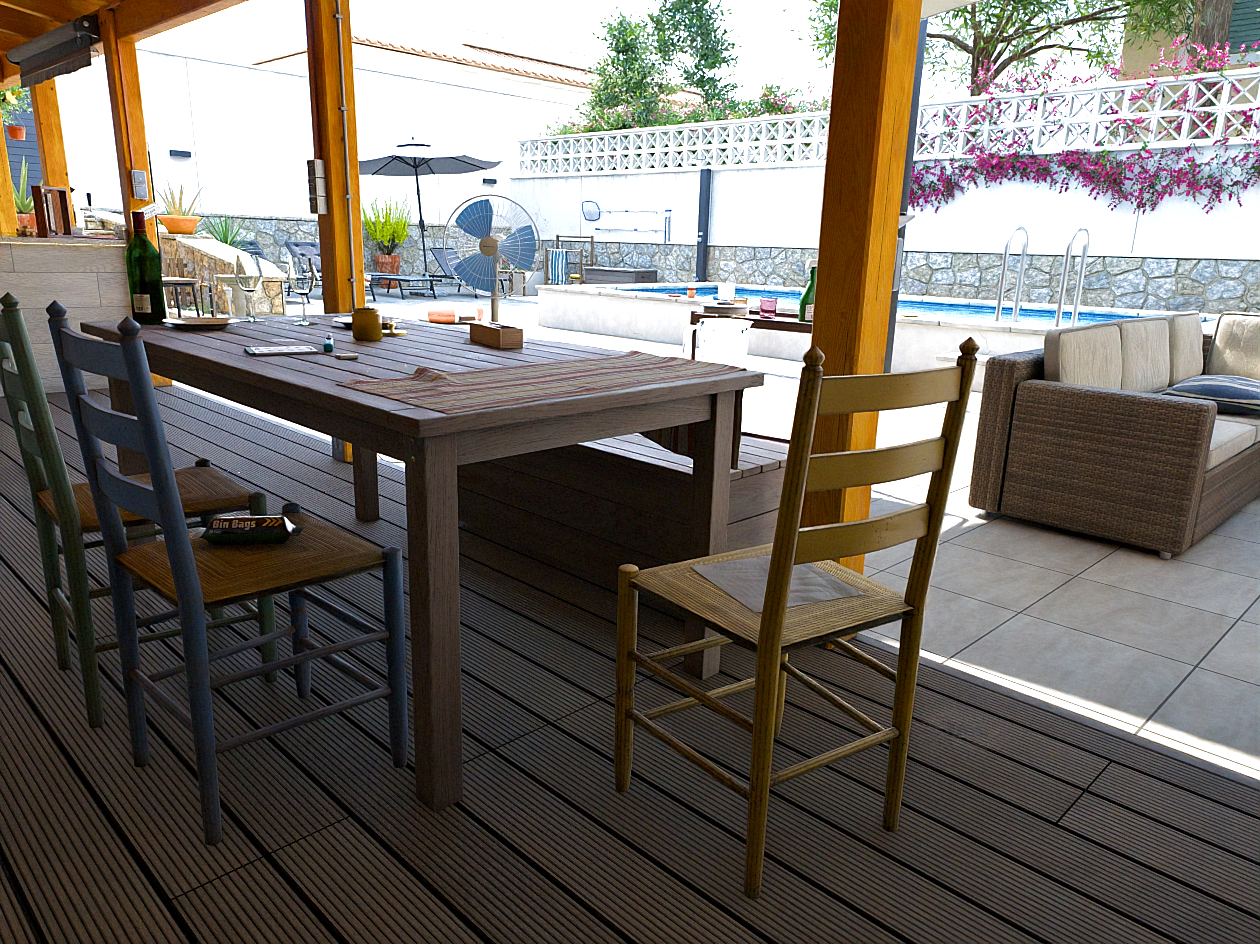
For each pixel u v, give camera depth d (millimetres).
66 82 13525
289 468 3983
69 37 5610
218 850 1534
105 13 5317
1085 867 1555
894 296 6224
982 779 1801
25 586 2649
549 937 1360
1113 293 9930
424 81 17577
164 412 5096
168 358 2135
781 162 12735
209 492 2026
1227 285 9175
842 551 1346
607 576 2618
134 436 1382
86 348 1389
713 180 13585
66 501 1765
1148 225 9612
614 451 2526
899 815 1677
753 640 1367
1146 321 4080
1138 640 2470
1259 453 3682
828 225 2143
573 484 2662
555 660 2244
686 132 13858
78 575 1806
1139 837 1642
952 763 1850
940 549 3164
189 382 2217
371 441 1617
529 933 1367
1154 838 1639
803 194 12517
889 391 1277
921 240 11408
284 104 15791
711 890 1467
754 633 1385
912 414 5730
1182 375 4463
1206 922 1441
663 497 2402
